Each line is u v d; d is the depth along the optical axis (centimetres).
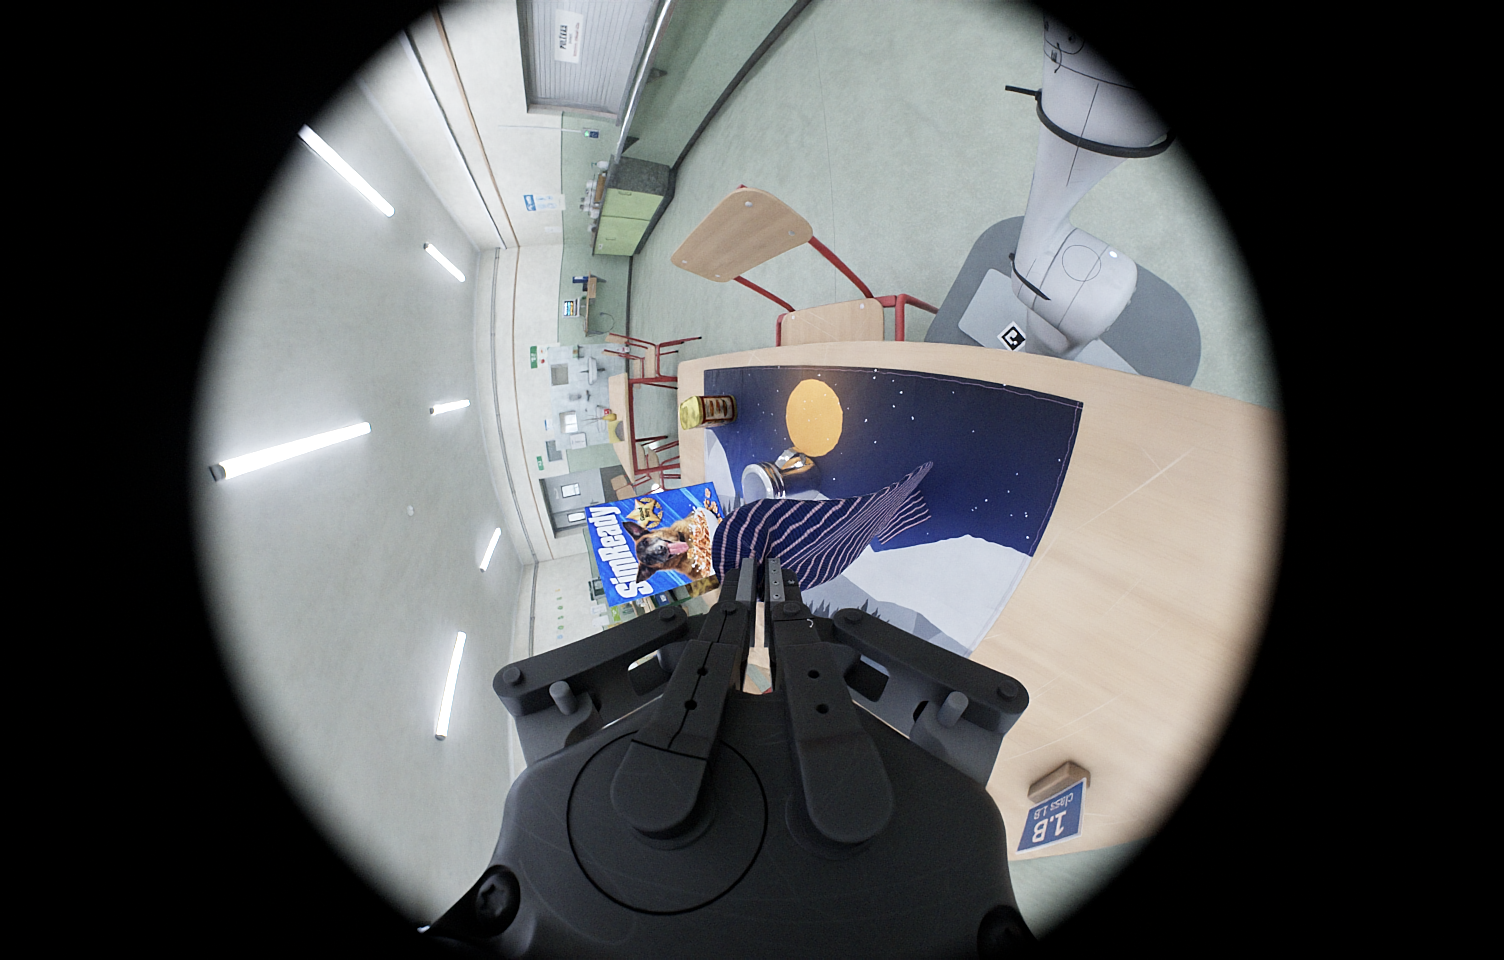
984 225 34.3
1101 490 7.9
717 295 163.1
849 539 16.2
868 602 30.6
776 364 39.1
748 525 11.9
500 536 365.7
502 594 305.4
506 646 250.8
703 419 47.2
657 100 82.1
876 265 69.9
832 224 77.3
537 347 358.0
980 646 16.9
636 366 239.3
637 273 359.6
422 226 82.2
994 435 16.0
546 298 333.9
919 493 23.3
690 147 148.3
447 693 95.7
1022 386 12.9
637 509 54.6
